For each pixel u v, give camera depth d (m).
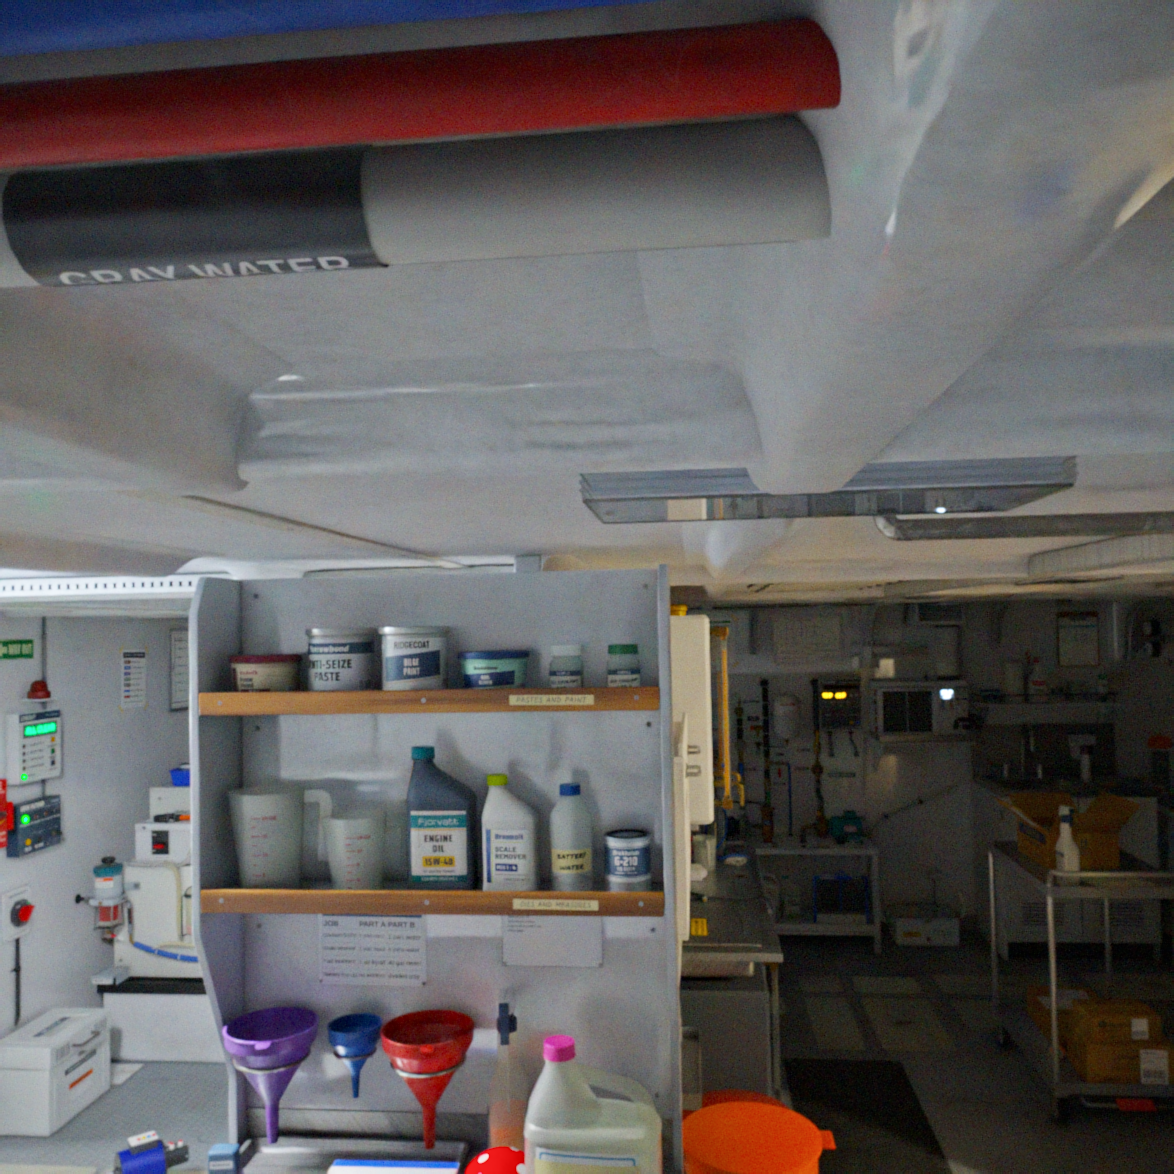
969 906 5.870
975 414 0.476
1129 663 5.818
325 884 1.692
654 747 1.675
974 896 5.869
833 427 0.389
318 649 1.610
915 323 0.255
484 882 1.593
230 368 0.458
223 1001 1.654
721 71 0.190
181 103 0.201
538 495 0.948
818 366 0.308
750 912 3.324
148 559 1.439
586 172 0.226
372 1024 1.690
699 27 0.194
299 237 0.236
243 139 0.205
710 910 3.381
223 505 0.952
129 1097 3.973
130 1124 3.753
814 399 0.346
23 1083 3.686
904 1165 3.356
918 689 5.677
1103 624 5.839
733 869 3.936
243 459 0.515
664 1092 1.657
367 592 1.733
